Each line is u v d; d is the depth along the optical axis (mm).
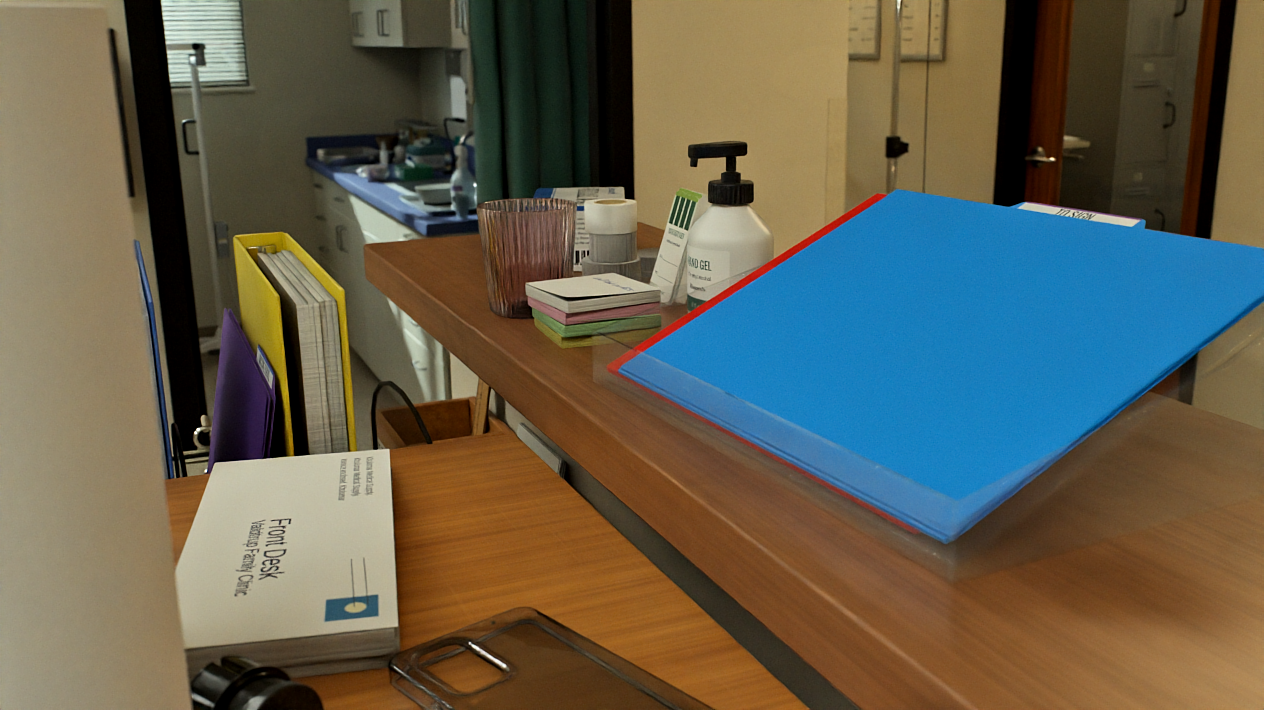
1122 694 407
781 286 754
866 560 512
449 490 743
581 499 725
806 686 670
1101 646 438
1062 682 415
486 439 835
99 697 327
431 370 4107
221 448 999
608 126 2643
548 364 821
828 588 487
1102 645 439
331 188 5533
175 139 2323
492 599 599
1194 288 575
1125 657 430
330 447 826
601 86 2640
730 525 554
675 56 2656
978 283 660
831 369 643
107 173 319
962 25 4701
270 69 5805
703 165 2745
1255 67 3536
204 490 749
